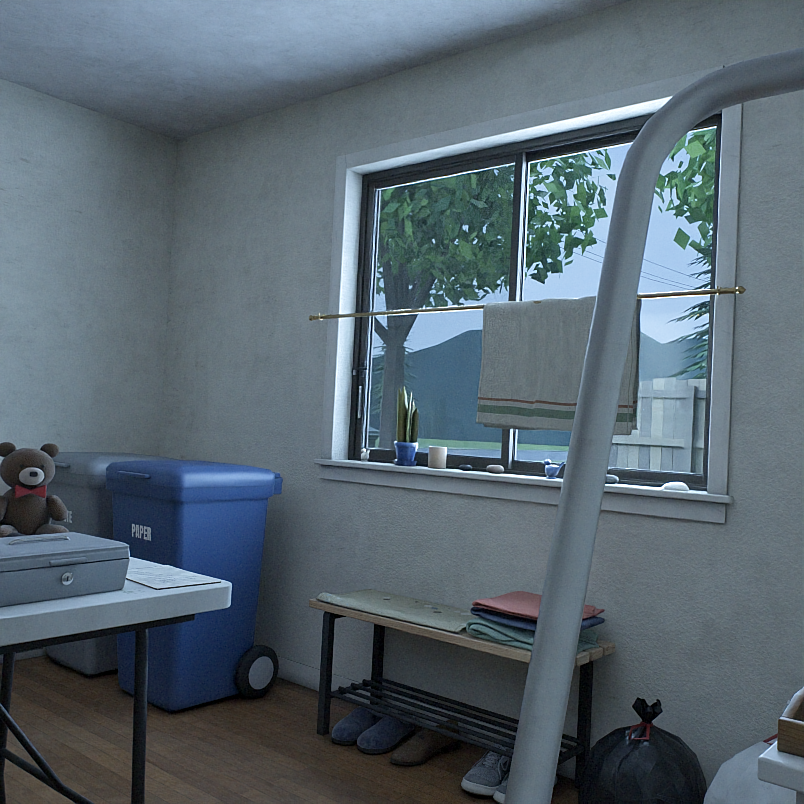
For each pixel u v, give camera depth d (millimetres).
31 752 1714
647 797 2060
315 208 3481
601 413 483
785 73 482
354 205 3403
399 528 3095
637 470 2647
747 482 2304
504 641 2414
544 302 2653
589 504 470
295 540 3449
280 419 3549
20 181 3553
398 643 3068
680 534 2416
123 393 3950
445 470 2935
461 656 2885
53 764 2498
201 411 3905
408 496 3076
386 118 3250
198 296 3969
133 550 3072
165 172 4102
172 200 4136
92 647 3304
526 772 437
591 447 478
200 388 3919
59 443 3711
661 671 2430
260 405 3637
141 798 1586
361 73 3251
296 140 3581
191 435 3944
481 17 2762
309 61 3166
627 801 2073
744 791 1886
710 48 2438
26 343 3587
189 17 2865
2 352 3509
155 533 2979
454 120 3033
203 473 2963
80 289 3772
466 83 3007
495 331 2749
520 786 436
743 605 2293
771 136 2313
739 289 2265
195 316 3975
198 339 3950
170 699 2947
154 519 2981
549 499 2683
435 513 2991
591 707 2531
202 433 3891
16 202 3542
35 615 1331
